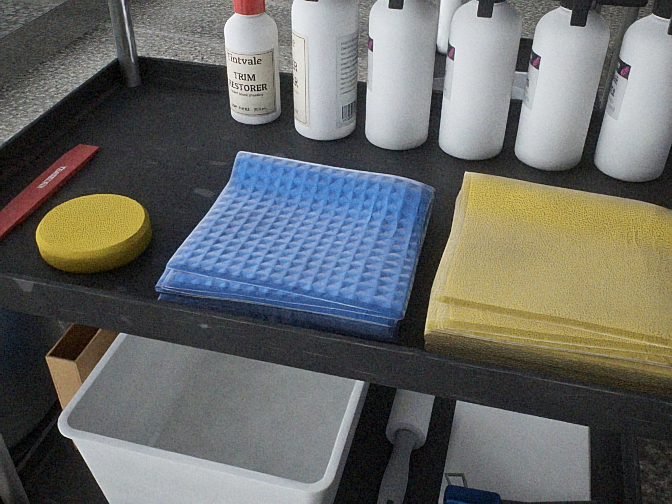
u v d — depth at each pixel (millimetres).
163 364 963
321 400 1005
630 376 518
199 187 752
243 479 710
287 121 872
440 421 981
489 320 540
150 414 940
